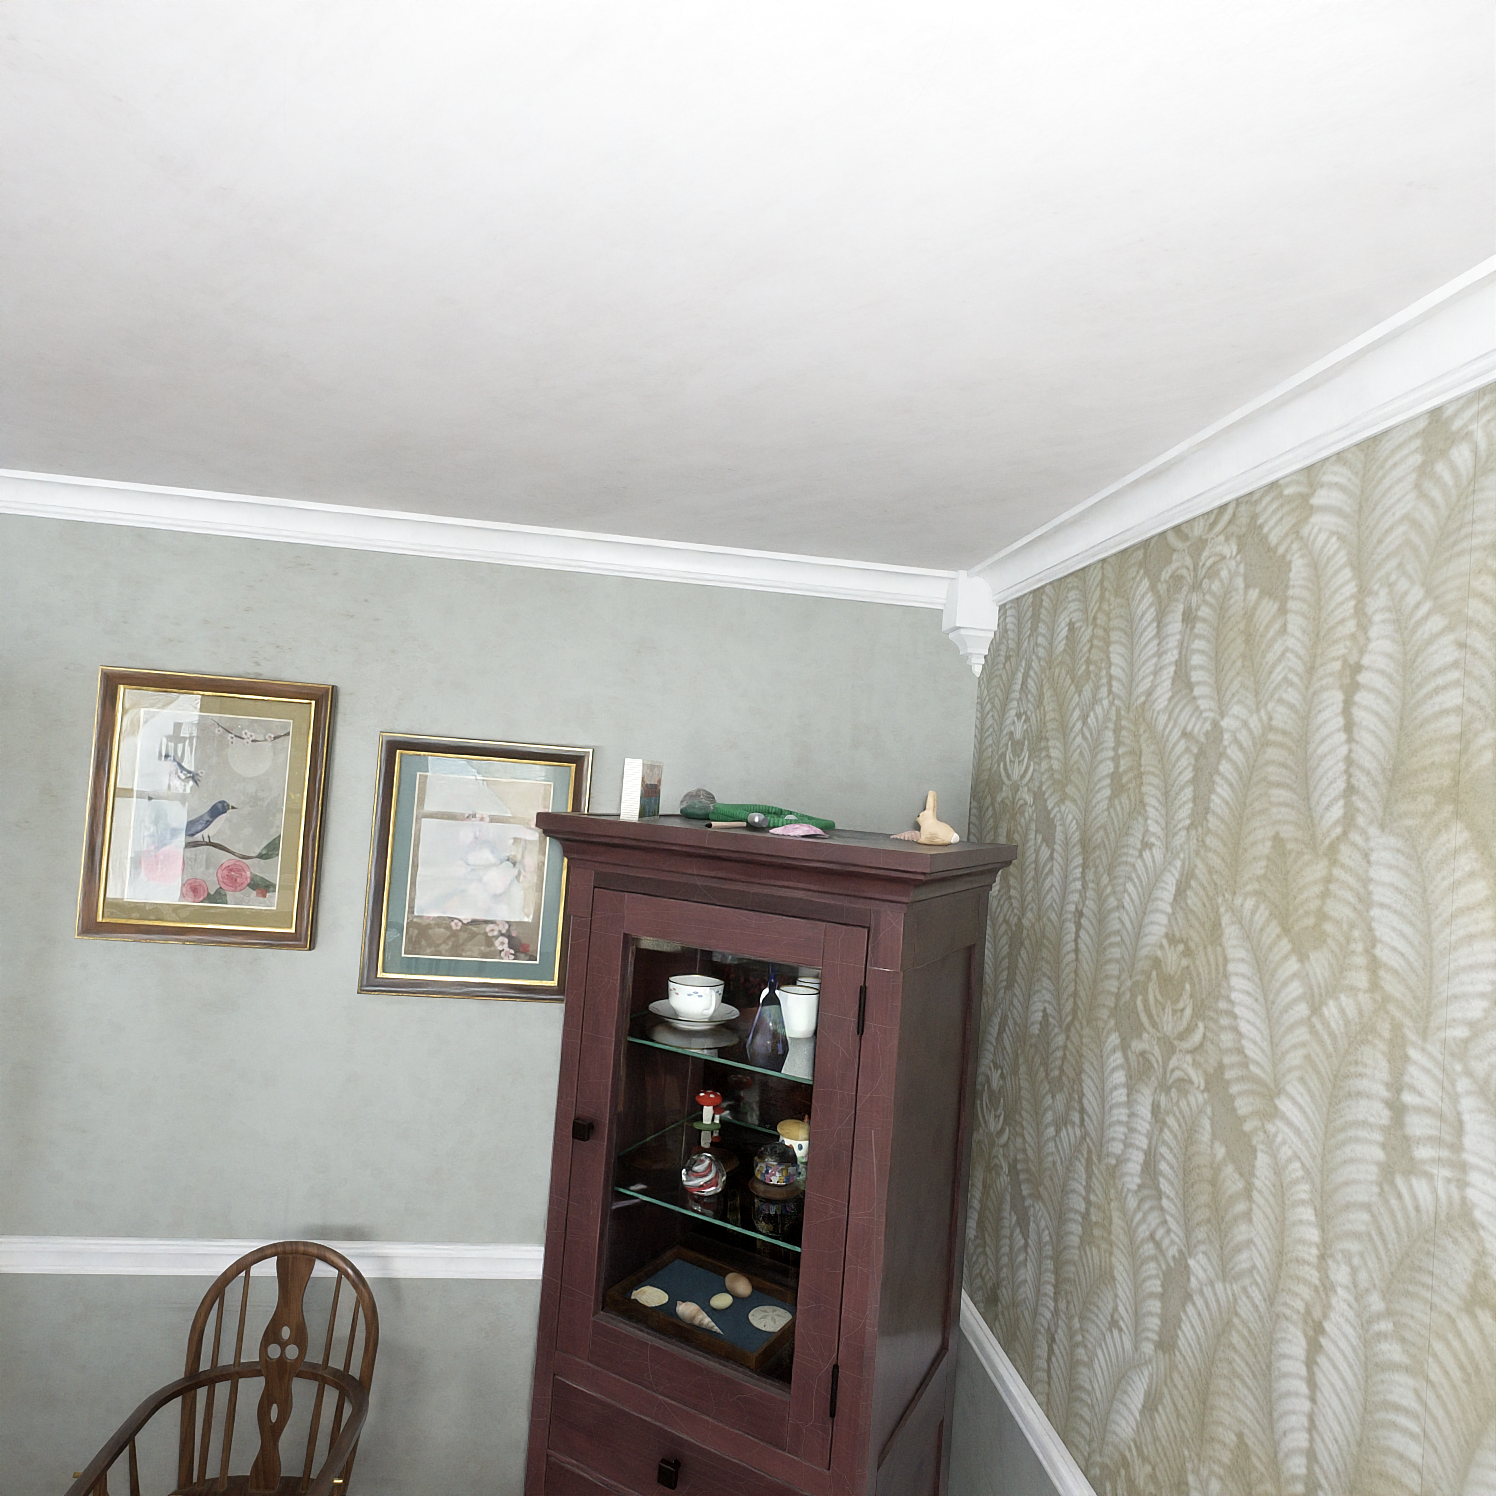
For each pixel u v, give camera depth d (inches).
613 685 73.62
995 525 61.17
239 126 27.37
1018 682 69.12
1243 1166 40.80
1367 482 36.89
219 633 70.08
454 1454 70.85
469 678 72.27
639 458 53.51
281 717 69.76
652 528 68.49
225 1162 69.31
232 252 34.44
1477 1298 29.58
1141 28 21.52
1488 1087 29.78
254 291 37.28
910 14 21.62
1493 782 30.46
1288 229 28.38
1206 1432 41.79
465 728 72.15
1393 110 23.38
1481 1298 29.44
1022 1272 60.82
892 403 43.28
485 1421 71.18
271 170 29.35
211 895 69.13
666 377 42.35
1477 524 31.83
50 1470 67.39
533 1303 71.81
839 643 75.95
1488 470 31.57
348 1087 70.50
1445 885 31.93
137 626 69.39
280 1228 69.68
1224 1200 41.85
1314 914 37.83
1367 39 21.34
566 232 31.50
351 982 70.69
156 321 40.65
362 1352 70.20
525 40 23.29
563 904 71.81
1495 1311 28.96
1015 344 36.81
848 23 22.01
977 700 77.13
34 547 68.63
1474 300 30.67
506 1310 71.55
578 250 32.53
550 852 72.04
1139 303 33.15
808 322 36.33
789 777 75.19
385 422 50.86
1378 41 21.37
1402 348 33.85
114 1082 68.49
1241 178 26.29
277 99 26.10
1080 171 26.51
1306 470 40.39
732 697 74.77
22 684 68.33
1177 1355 44.27
